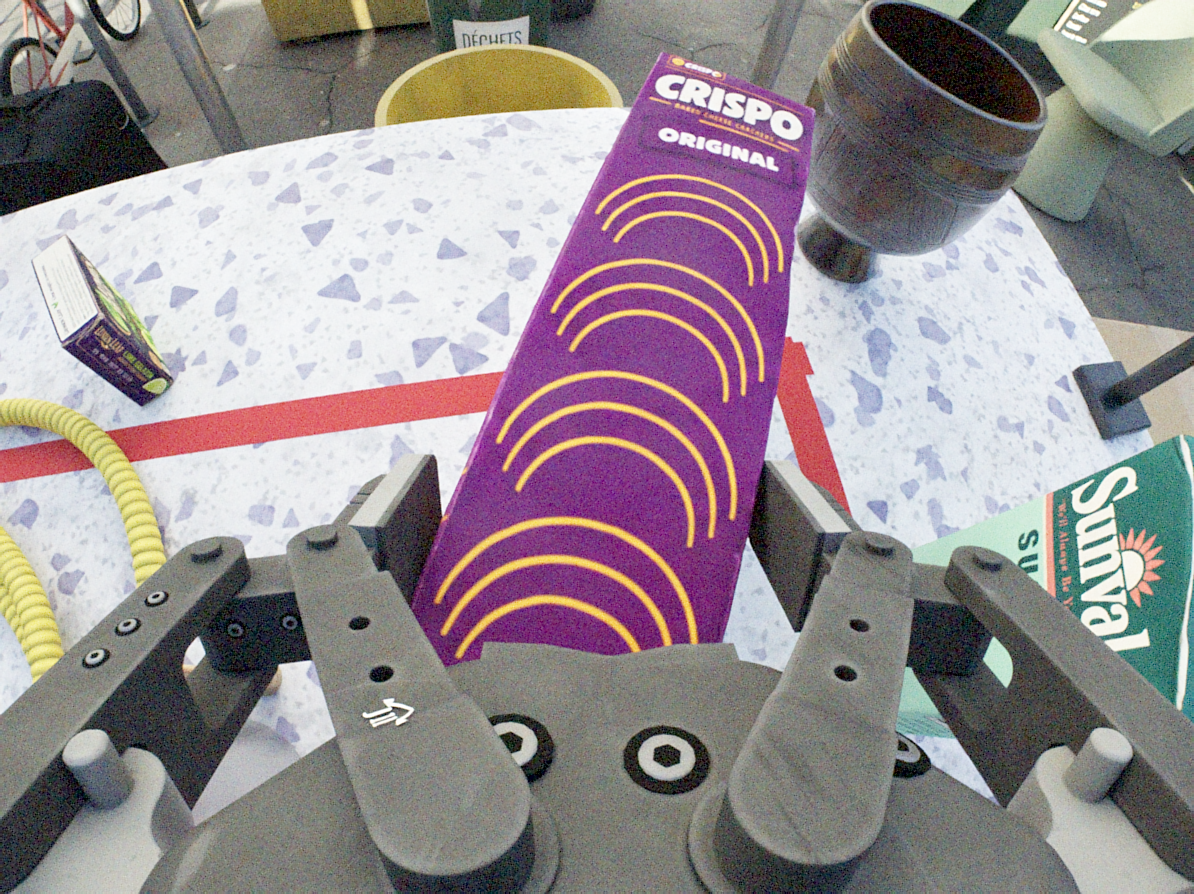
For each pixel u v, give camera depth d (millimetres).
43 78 1239
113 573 239
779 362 130
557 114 396
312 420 283
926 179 231
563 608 104
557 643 101
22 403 250
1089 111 1255
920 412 319
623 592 106
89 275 233
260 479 267
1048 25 1911
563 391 121
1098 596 131
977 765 67
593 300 130
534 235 343
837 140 250
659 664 62
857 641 55
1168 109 1313
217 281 313
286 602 77
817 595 64
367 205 344
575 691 57
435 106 823
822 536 91
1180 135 1186
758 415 124
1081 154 1462
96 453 245
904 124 218
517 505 110
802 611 97
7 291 298
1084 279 1543
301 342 300
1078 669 54
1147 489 128
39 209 330
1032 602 68
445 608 102
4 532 224
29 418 250
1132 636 113
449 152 370
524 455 115
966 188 229
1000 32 1975
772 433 303
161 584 66
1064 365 351
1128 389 317
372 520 91
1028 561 169
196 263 317
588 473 114
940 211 245
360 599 61
